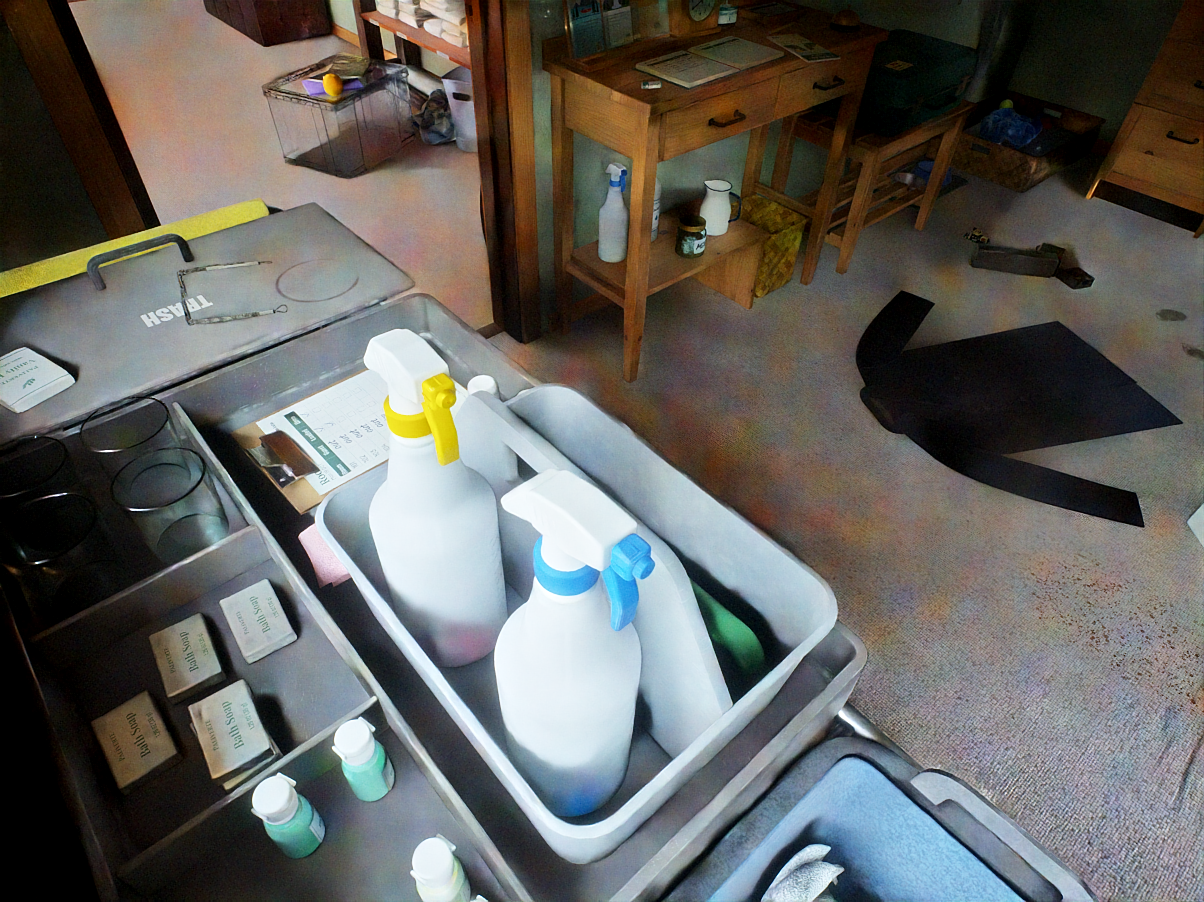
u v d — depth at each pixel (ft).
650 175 6.207
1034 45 12.238
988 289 9.208
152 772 1.747
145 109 12.589
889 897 2.030
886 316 8.696
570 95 6.459
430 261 9.358
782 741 1.681
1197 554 6.317
